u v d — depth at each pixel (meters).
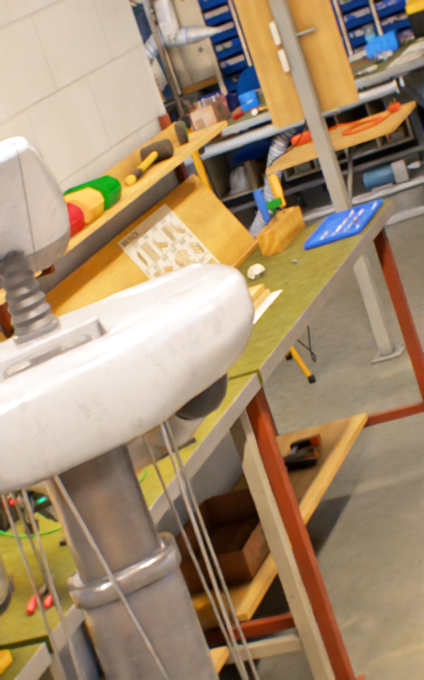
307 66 6.890
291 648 4.270
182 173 5.639
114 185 4.790
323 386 7.084
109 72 5.354
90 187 4.700
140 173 5.054
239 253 5.532
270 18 6.891
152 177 4.979
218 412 3.935
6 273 2.533
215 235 5.496
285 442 5.722
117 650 2.468
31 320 2.541
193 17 11.856
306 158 7.029
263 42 6.933
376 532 5.341
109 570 2.394
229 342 2.429
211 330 2.403
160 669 2.429
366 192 10.501
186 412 2.657
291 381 7.347
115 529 2.451
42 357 2.422
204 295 2.416
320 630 4.370
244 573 4.679
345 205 6.969
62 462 2.339
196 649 2.495
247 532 5.030
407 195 10.146
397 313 5.529
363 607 4.848
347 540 5.374
